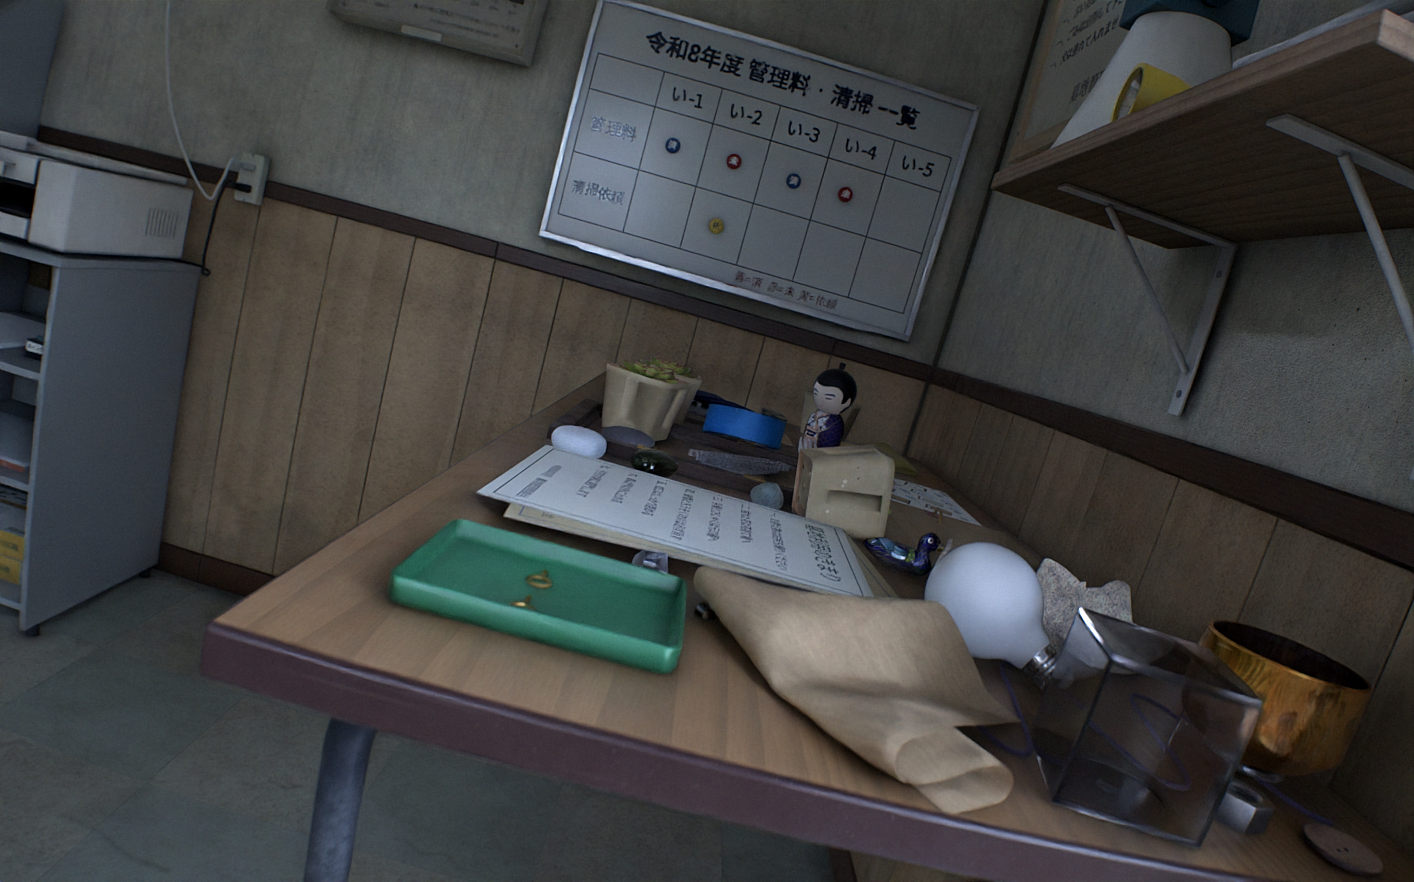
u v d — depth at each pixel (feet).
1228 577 2.207
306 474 5.757
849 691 1.409
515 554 1.657
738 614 1.532
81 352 4.473
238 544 5.852
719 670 1.431
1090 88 3.928
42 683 4.219
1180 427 2.645
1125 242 2.528
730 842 4.801
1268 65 1.356
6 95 4.853
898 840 1.164
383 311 5.550
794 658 1.458
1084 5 4.270
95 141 5.293
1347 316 1.994
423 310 5.550
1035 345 4.033
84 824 3.409
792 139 5.313
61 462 4.530
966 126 5.300
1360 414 1.877
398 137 5.347
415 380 5.638
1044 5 5.223
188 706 4.498
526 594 1.482
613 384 3.304
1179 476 2.552
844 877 4.547
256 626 1.130
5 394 5.501
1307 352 2.120
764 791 1.148
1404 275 1.822
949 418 5.015
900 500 3.648
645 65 5.223
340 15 5.017
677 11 5.212
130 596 5.405
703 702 1.300
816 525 2.541
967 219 5.465
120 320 4.750
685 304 5.535
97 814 3.496
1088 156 2.146
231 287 5.510
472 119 5.330
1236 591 2.158
